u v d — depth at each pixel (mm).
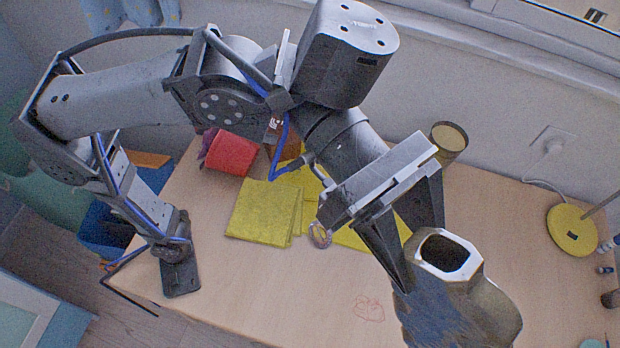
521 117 757
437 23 663
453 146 755
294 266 713
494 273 737
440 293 257
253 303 665
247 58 267
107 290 1227
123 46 958
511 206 839
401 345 642
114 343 1129
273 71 250
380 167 263
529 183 924
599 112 673
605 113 669
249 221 752
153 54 952
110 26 692
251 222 751
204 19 801
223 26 804
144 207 500
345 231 766
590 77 624
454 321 268
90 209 1059
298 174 839
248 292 676
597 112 675
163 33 286
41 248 1284
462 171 887
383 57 228
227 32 816
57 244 1301
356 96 258
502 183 877
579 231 782
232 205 779
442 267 303
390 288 703
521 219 820
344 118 278
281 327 644
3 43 1024
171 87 264
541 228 810
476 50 638
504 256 761
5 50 1040
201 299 660
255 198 784
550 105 705
